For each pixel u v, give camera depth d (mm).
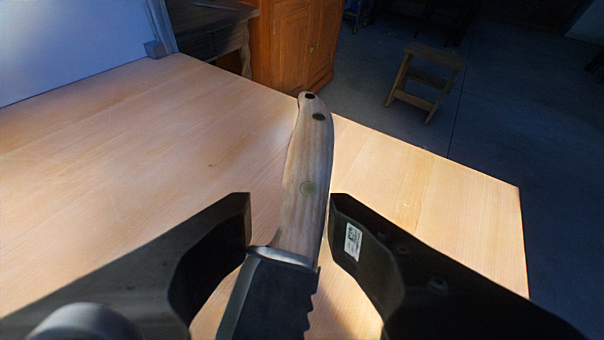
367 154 378
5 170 294
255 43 1210
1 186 279
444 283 60
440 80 1805
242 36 916
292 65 1445
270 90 477
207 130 379
